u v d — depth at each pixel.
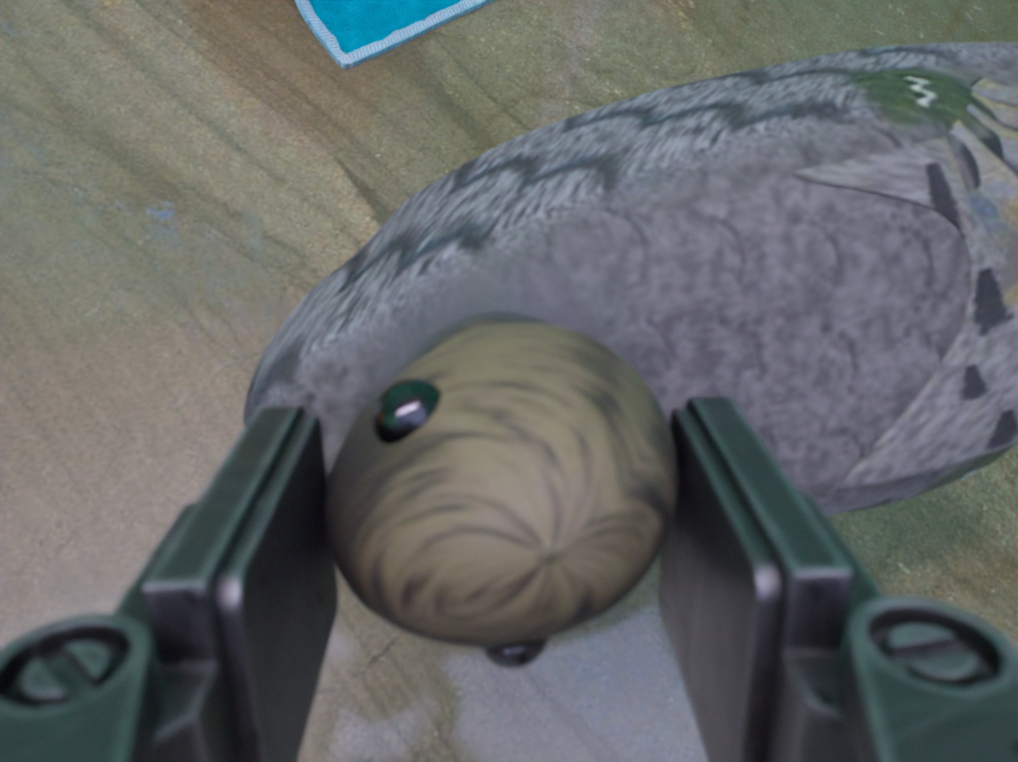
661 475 0.086
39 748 0.056
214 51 0.318
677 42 0.362
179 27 0.320
